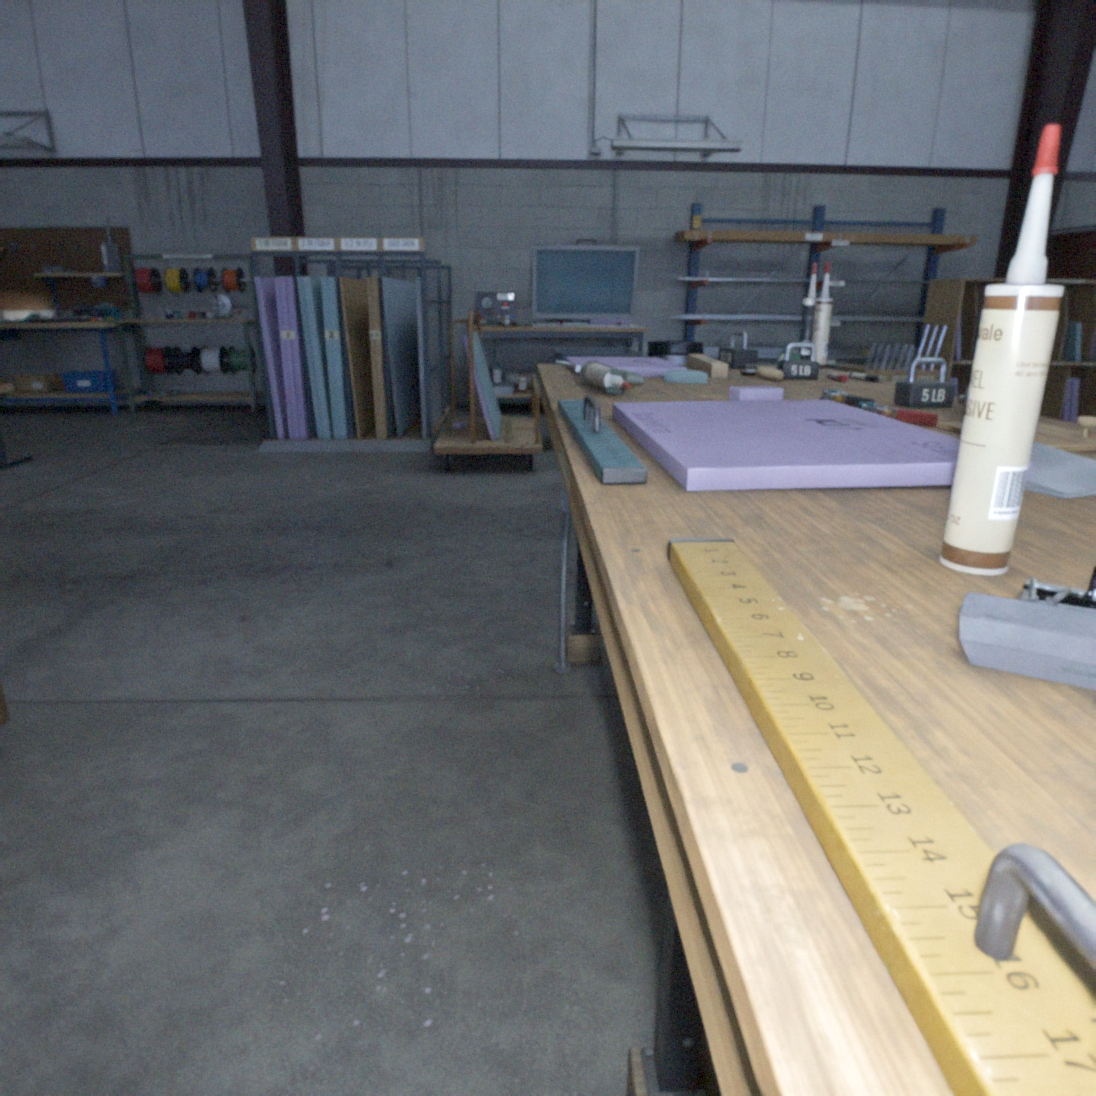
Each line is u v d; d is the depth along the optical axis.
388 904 1.431
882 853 0.258
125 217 7.624
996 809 0.310
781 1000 0.225
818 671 0.387
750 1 7.383
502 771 1.843
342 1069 1.117
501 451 4.922
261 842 1.592
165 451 5.700
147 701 2.153
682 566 0.550
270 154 6.962
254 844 1.586
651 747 0.462
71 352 8.009
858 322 8.230
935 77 7.627
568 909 1.423
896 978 0.226
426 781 1.802
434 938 1.355
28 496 4.383
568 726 2.041
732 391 1.500
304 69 7.418
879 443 0.959
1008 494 0.562
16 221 7.588
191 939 1.344
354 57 7.398
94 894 1.443
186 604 2.837
